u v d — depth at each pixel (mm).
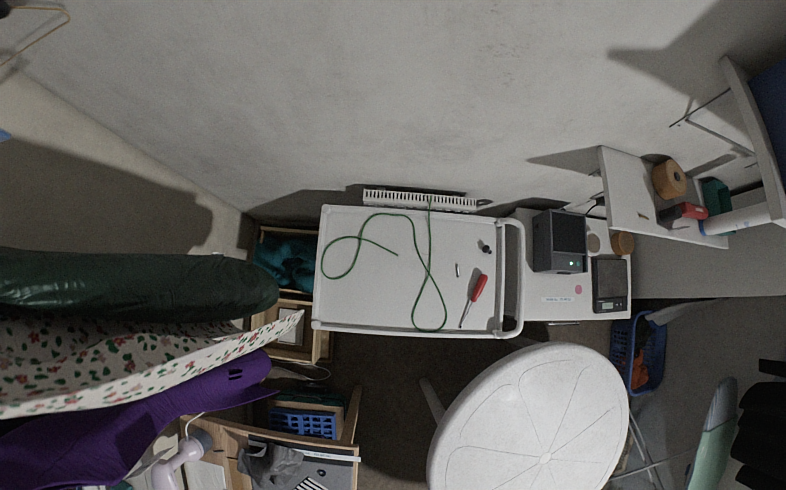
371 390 1535
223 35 306
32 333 149
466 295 906
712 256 569
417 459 1477
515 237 1004
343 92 463
